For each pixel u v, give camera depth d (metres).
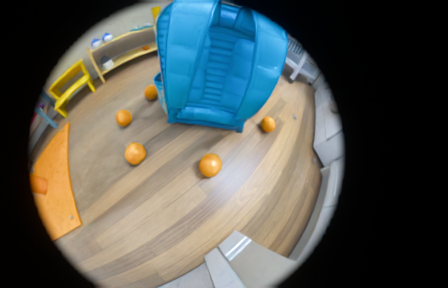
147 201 0.330
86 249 0.232
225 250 0.227
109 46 0.508
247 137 0.417
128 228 0.292
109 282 0.182
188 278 0.199
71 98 0.580
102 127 0.436
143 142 0.404
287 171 0.363
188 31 0.086
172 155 0.386
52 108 0.462
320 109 0.444
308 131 0.455
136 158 0.321
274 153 0.393
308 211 0.284
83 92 0.583
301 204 0.303
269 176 0.358
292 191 0.330
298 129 0.453
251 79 0.136
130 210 0.316
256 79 0.131
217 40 0.141
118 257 0.244
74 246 0.221
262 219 0.301
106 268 0.213
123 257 0.247
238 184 0.350
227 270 0.147
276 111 0.488
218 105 0.308
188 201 0.332
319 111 0.454
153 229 0.297
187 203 0.330
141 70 0.614
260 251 0.148
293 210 0.299
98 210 0.305
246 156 0.387
